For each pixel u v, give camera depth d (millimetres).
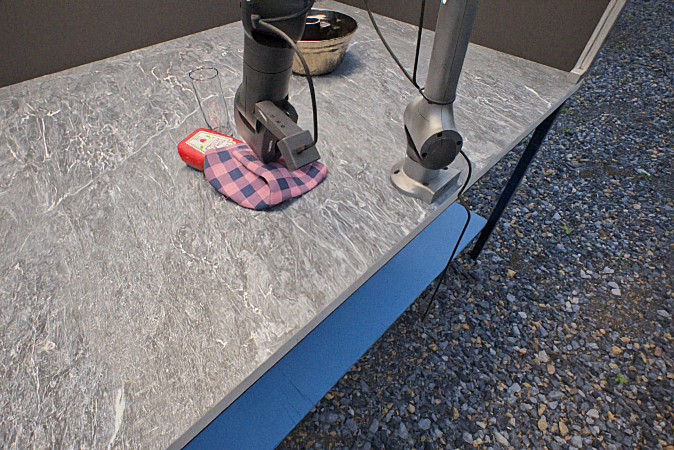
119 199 577
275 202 545
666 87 2593
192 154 592
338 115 761
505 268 1455
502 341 1254
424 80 878
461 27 404
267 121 444
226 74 899
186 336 415
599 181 1848
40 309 439
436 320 1307
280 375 954
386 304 1103
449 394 1123
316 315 436
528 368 1186
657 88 2572
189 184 603
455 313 1324
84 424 352
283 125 434
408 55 984
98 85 855
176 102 799
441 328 1282
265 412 891
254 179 569
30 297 451
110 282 467
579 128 2197
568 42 875
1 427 350
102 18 910
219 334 417
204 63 944
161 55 980
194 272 478
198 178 615
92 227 534
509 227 1625
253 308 441
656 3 3990
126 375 384
